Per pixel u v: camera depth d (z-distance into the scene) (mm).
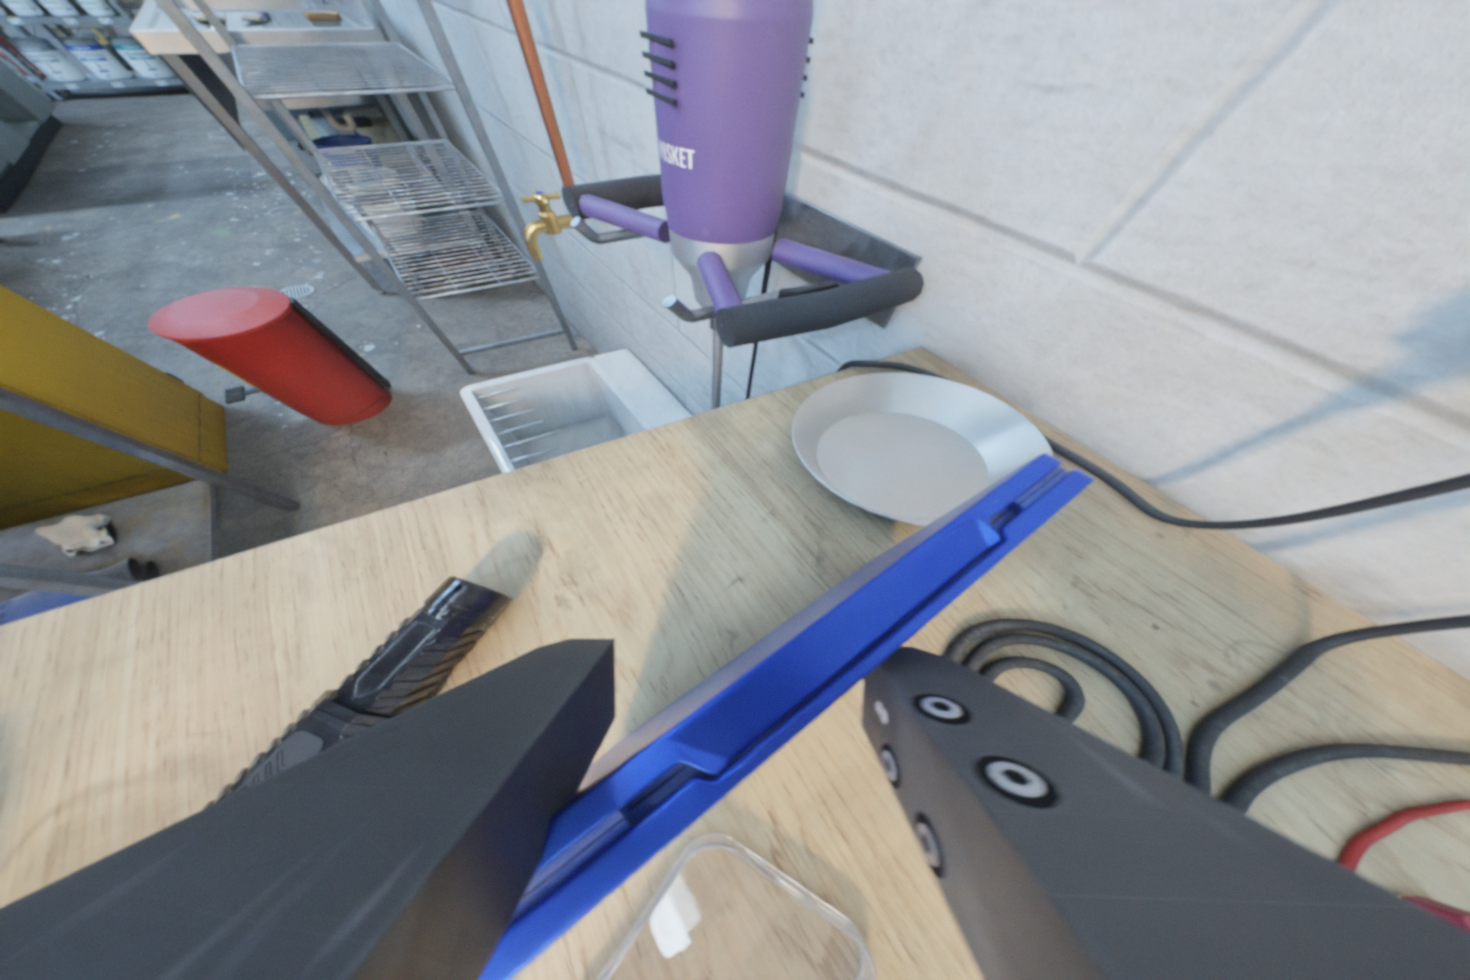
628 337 1172
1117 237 232
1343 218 172
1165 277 225
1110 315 253
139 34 1098
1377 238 169
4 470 1004
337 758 52
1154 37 186
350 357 1318
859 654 78
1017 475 103
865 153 323
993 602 216
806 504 250
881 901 147
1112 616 214
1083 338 272
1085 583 225
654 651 196
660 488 253
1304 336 197
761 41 220
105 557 881
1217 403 236
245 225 2258
